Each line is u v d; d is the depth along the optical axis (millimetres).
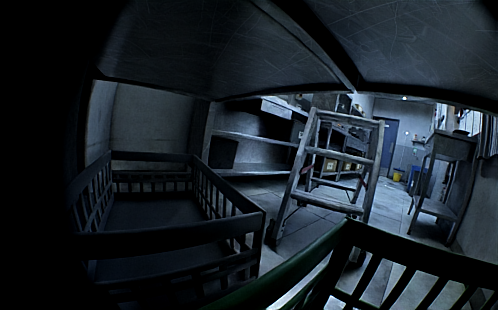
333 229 153
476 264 92
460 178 1114
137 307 111
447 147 946
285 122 1818
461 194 1000
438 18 68
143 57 193
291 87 369
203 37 163
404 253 145
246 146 1745
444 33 80
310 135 894
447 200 1344
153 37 137
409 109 4667
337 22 121
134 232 103
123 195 351
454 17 58
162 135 1041
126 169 831
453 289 444
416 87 202
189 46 184
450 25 68
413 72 166
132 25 93
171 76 331
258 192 1488
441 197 3251
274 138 1925
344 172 2774
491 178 566
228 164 1295
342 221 176
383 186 3265
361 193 2265
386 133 5271
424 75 161
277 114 1456
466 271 98
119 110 693
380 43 135
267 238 763
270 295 79
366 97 4640
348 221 187
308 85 332
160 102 953
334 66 201
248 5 108
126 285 87
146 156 406
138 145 888
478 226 578
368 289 526
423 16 75
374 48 148
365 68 202
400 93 226
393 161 5057
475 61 86
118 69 221
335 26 128
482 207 598
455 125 4044
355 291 176
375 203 1865
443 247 874
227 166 1293
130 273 160
